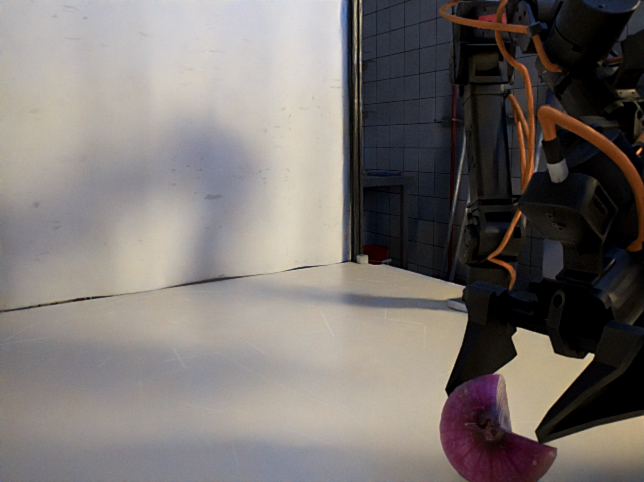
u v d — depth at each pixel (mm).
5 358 725
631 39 519
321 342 763
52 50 932
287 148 1161
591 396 352
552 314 393
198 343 767
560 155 362
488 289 425
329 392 611
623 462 471
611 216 374
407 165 3818
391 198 3999
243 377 654
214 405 585
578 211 354
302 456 488
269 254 1165
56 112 948
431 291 1010
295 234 1206
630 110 549
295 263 1216
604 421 349
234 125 1108
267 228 1157
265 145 1135
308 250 1228
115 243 1011
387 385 626
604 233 371
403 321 846
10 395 617
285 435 523
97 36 962
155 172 1027
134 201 1016
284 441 513
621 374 339
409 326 823
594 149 415
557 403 341
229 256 1139
